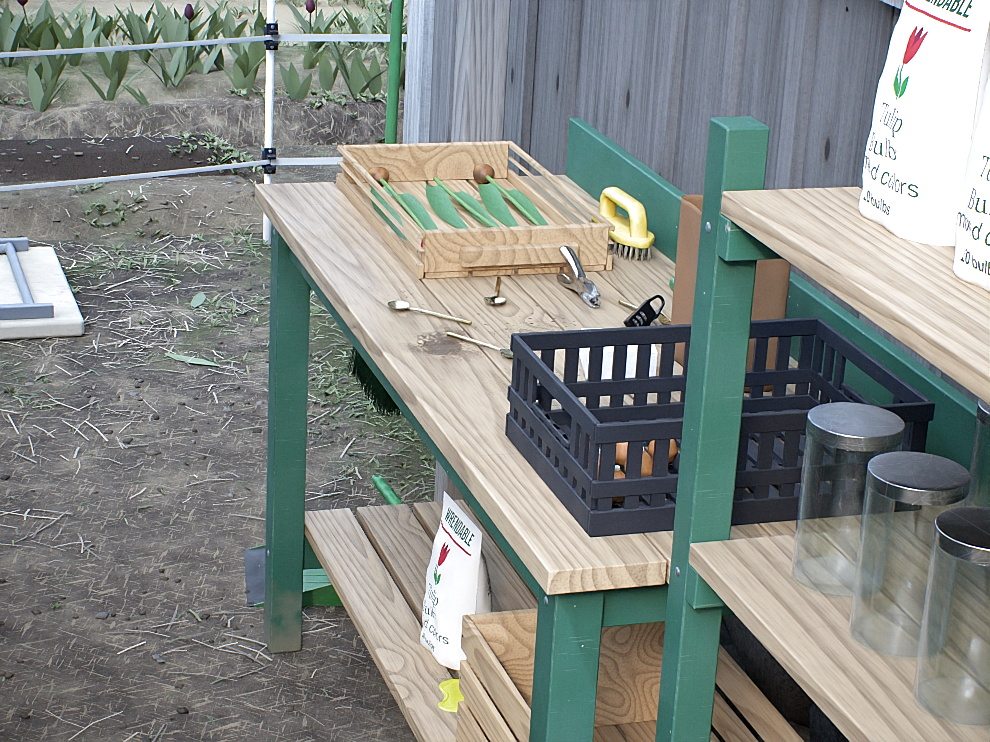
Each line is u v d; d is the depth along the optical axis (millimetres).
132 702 3654
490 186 3601
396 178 3651
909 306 1763
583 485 2385
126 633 3883
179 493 4467
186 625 3924
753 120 2075
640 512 2386
